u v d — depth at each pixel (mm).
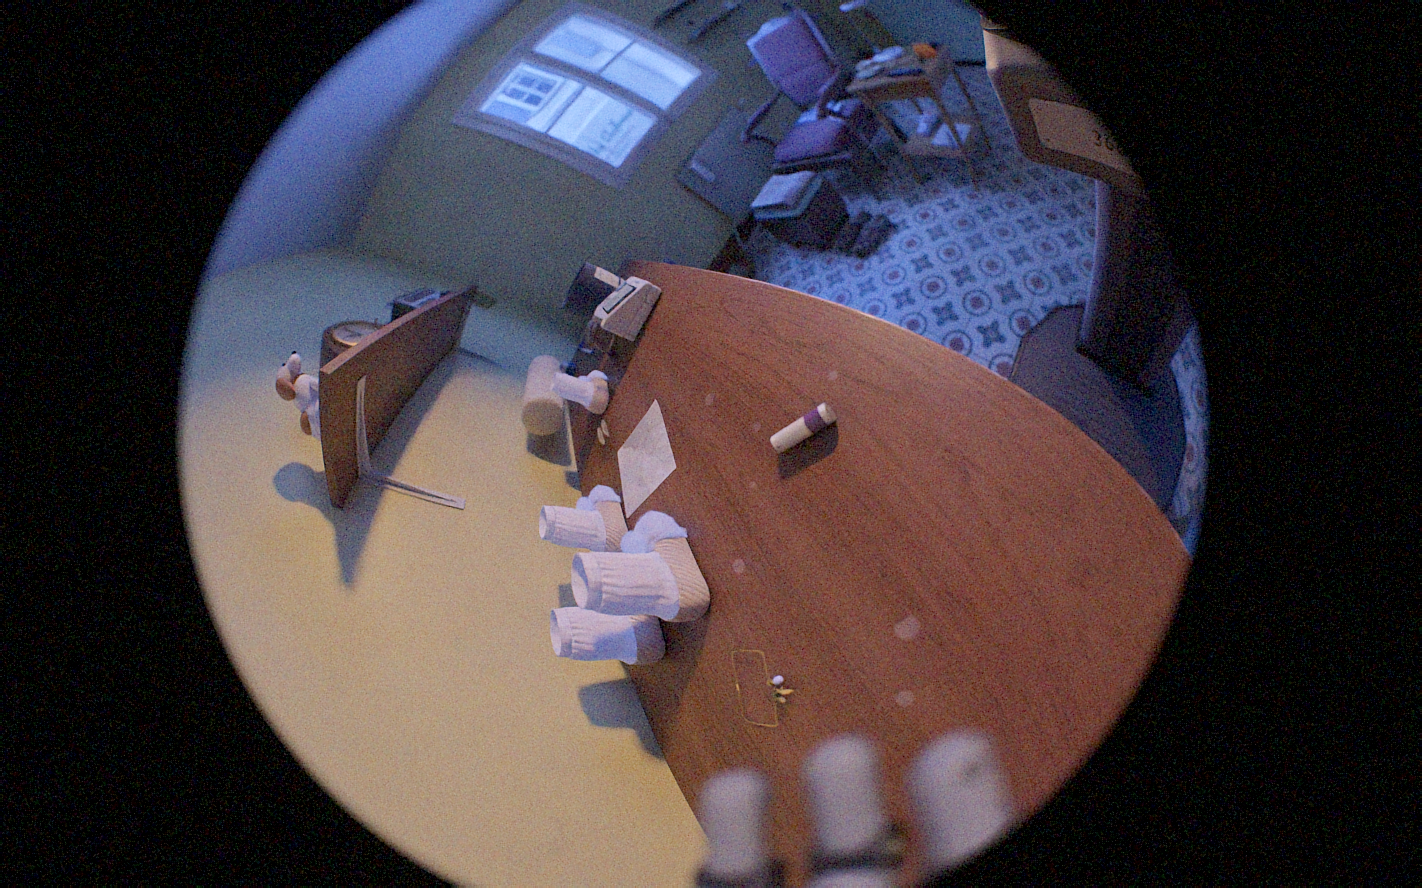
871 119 820
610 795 148
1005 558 93
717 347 340
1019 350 452
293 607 83
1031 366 422
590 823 108
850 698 127
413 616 203
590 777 161
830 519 186
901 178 1009
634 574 223
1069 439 76
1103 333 201
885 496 161
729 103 1301
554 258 1593
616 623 260
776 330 273
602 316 530
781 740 142
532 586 346
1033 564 79
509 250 1444
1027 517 89
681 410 362
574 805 122
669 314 468
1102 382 247
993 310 672
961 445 130
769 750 144
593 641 231
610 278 635
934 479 139
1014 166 468
